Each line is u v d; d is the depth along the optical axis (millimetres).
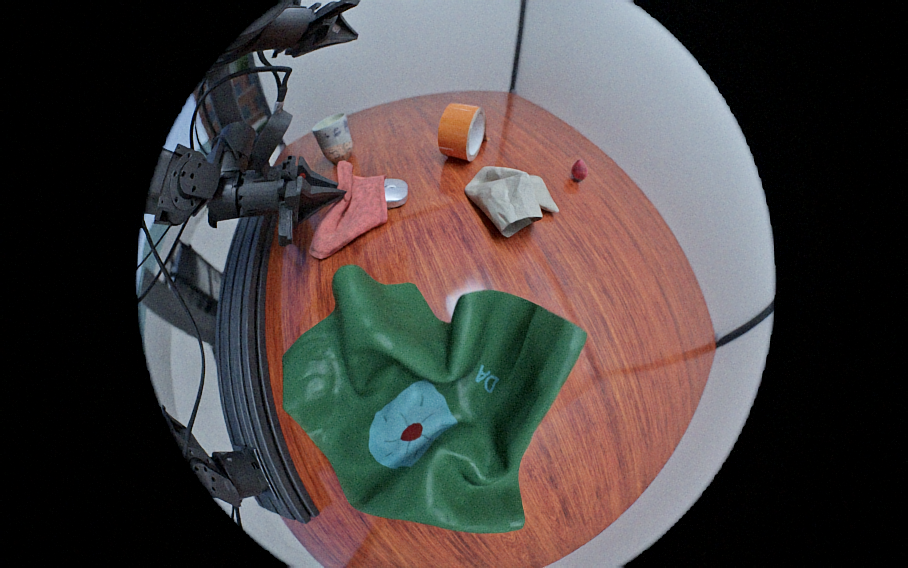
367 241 252
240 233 220
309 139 441
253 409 111
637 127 271
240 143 90
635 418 148
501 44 412
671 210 285
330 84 368
